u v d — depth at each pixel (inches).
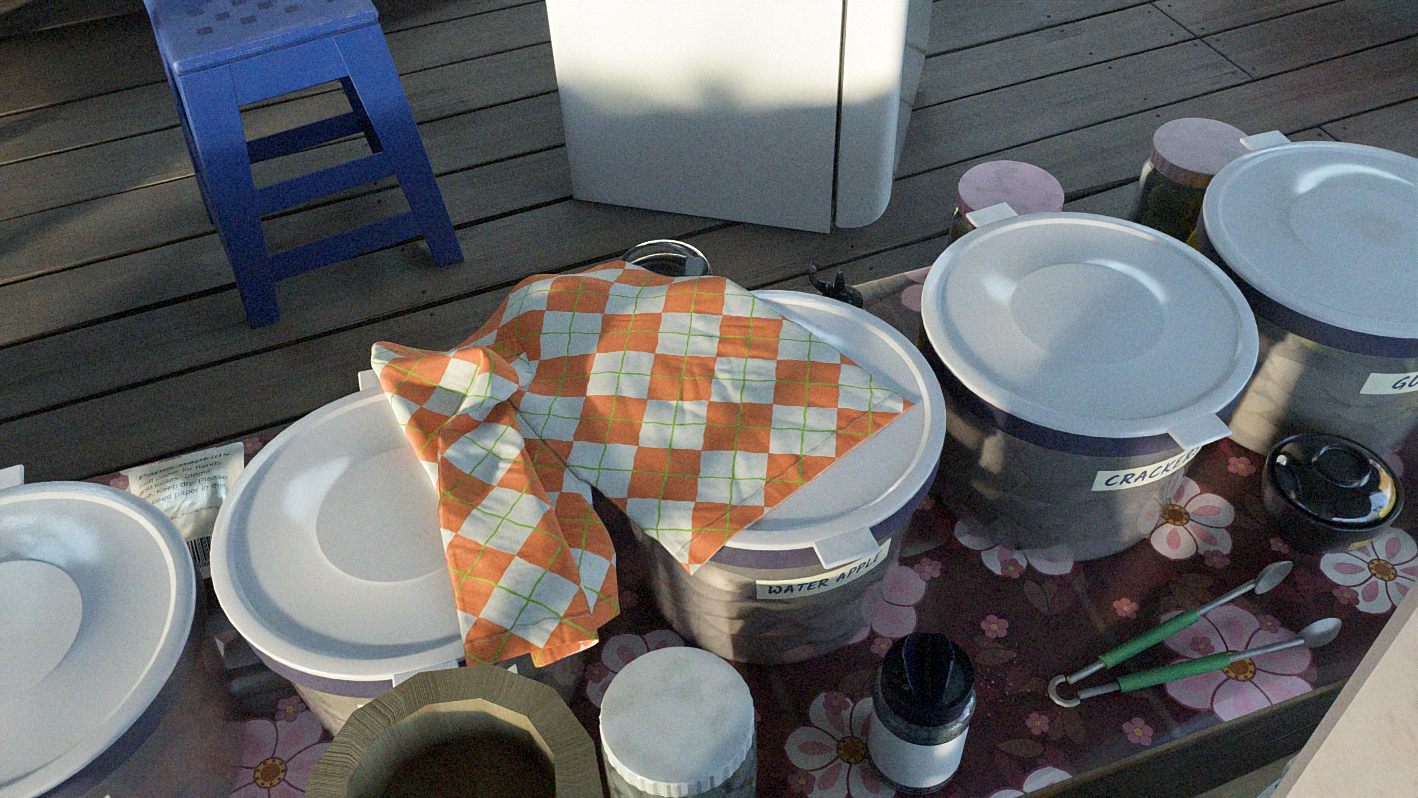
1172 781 56.73
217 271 84.65
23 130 97.72
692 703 33.11
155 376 77.57
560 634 32.44
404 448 37.22
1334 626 39.70
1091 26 104.78
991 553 43.76
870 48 74.47
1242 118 94.43
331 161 93.57
